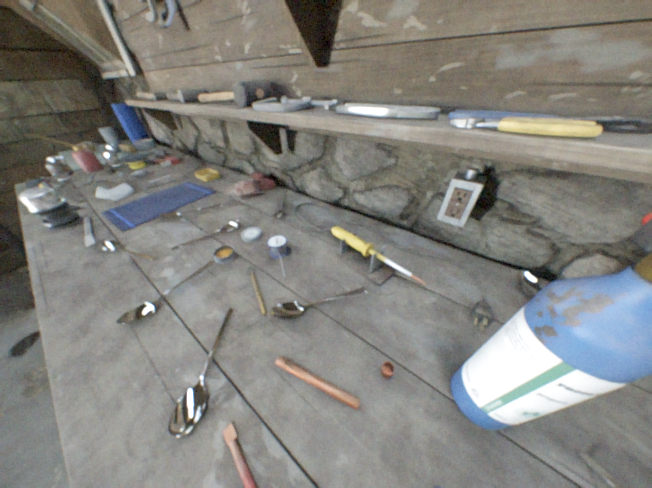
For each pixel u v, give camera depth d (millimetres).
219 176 987
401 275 482
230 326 393
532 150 256
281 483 239
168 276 498
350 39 438
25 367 1192
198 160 1209
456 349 350
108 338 380
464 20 329
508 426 254
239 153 1010
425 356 343
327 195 755
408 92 425
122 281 489
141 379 326
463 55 350
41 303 445
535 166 399
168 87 1000
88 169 1084
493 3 304
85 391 315
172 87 977
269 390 311
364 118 391
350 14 416
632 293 132
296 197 805
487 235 501
